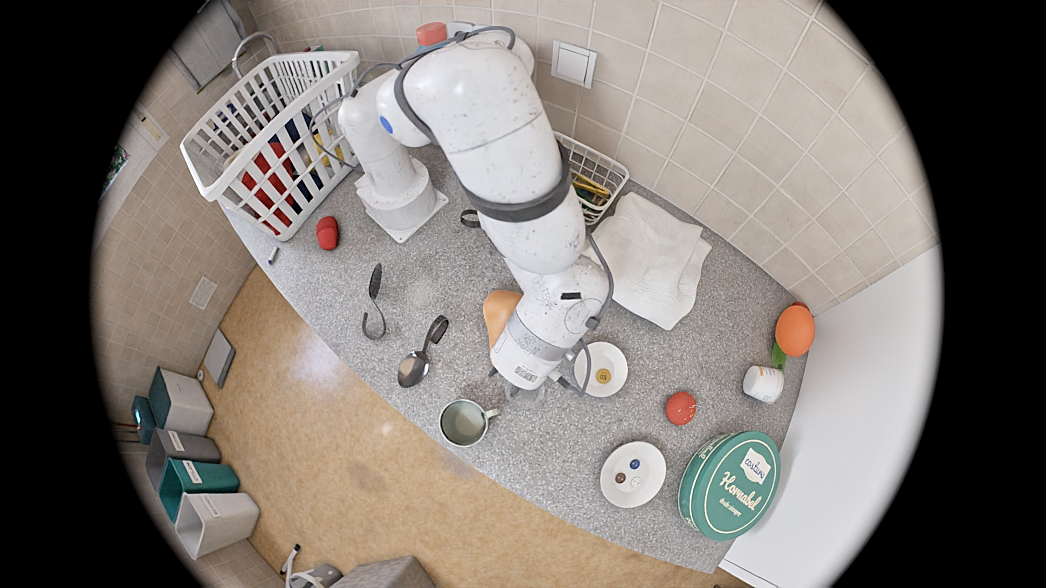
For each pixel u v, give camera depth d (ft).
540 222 0.751
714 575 3.034
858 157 0.703
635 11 0.984
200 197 3.141
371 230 1.905
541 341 1.060
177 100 1.746
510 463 1.437
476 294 1.749
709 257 1.841
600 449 1.455
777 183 1.263
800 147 0.983
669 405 1.464
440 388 1.569
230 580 1.833
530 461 1.440
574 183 1.931
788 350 1.418
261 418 4.075
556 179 0.717
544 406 1.540
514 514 3.755
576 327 1.041
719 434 1.446
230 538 2.454
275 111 3.228
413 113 0.650
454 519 3.709
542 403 1.545
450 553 3.489
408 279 1.782
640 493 1.321
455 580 3.295
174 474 2.218
